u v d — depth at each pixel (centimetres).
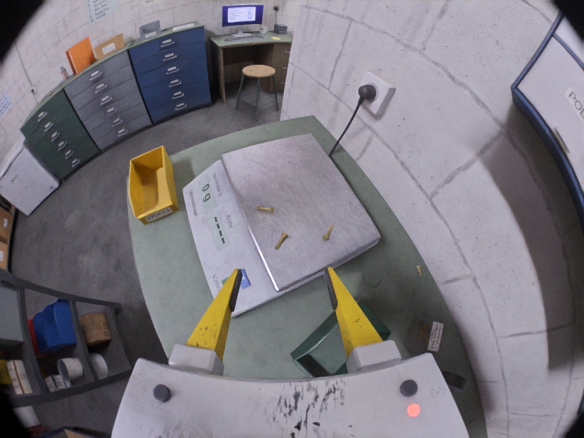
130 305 93.6
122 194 123.6
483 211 27.3
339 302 9.8
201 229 34.5
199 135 163.0
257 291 29.2
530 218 17.4
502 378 22.4
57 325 30.5
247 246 31.1
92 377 34.4
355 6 25.7
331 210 34.4
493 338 27.9
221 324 8.1
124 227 113.8
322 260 30.3
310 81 56.3
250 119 182.9
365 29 29.0
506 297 24.6
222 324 8.2
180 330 29.9
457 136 26.8
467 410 26.7
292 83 65.2
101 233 106.2
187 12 95.6
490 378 26.9
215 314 8.6
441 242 40.1
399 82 31.7
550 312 12.5
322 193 35.6
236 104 182.5
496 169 21.9
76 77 51.0
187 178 43.7
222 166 36.7
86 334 55.3
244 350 31.1
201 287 34.4
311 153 39.5
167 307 31.1
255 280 29.6
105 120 108.6
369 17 25.7
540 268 16.0
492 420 20.1
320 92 55.3
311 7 34.8
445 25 14.7
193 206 36.3
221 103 189.7
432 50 20.8
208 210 34.8
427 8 14.6
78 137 94.5
